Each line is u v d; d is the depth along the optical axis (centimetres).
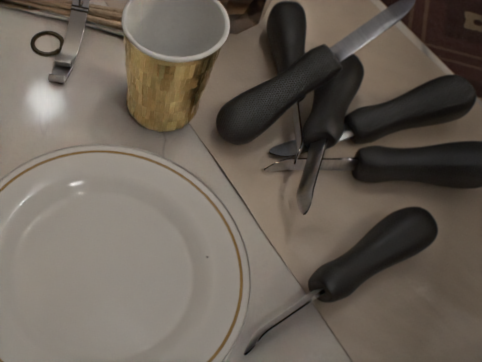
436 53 185.7
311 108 53.2
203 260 41.4
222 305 39.5
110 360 38.1
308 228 47.3
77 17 55.9
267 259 45.9
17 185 43.6
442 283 45.2
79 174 44.4
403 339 43.0
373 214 48.1
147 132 51.7
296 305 42.4
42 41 56.7
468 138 52.1
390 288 44.9
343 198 48.8
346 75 50.4
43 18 58.2
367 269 42.7
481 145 46.8
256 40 57.4
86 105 53.0
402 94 51.0
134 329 39.3
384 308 44.1
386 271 45.6
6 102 52.9
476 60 184.7
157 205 43.8
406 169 47.4
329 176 49.7
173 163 44.8
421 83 55.1
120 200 44.2
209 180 49.4
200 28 48.7
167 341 38.7
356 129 50.0
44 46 56.4
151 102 48.3
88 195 44.3
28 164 44.4
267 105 48.4
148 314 39.9
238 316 39.0
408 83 55.1
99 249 42.2
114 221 43.3
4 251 41.4
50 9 57.4
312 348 42.5
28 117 52.1
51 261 41.6
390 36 58.2
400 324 43.5
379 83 55.0
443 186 48.4
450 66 183.1
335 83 50.2
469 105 49.6
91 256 41.9
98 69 55.1
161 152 50.7
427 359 42.3
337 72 48.2
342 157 50.7
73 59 54.7
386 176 48.0
